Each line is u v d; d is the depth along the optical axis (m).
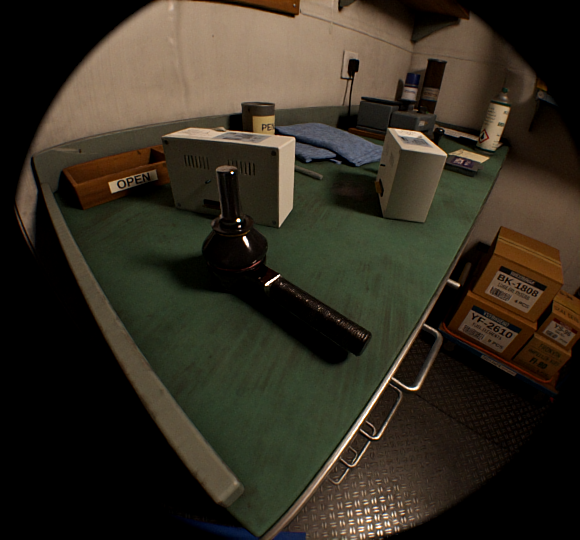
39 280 1.410
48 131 0.328
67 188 0.372
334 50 0.734
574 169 0.876
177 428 0.109
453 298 1.302
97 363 1.043
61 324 1.179
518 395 1.025
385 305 0.212
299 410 0.141
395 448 0.870
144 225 0.290
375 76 0.963
